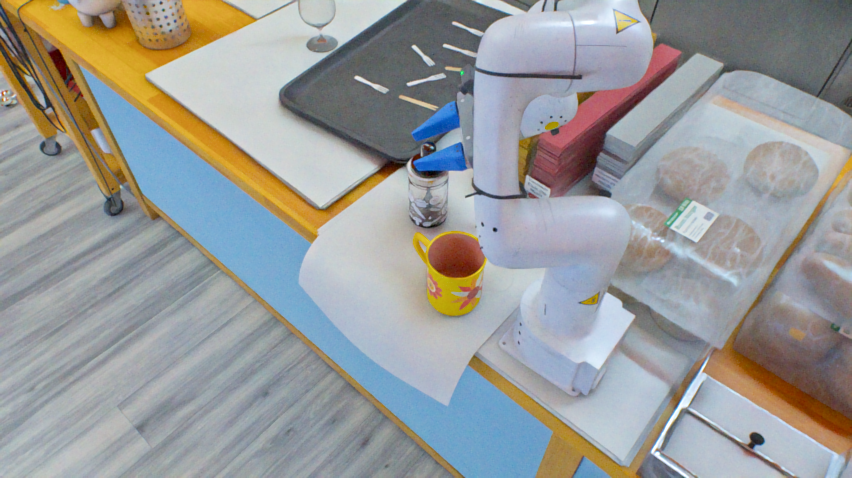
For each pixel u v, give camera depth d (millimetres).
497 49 591
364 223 1035
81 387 1831
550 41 585
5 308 2013
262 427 1750
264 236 1520
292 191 1108
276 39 1406
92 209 2301
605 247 676
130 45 1412
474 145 654
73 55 1414
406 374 905
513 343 881
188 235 2043
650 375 856
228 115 1227
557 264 689
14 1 1533
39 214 2283
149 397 1810
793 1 2213
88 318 1988
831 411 839
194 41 1425
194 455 1698
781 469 768
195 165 1570
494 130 614
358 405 1794
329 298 979
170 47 1403
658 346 886
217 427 1750
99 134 2194
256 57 1359
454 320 910
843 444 809
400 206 1063
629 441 796
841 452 802
